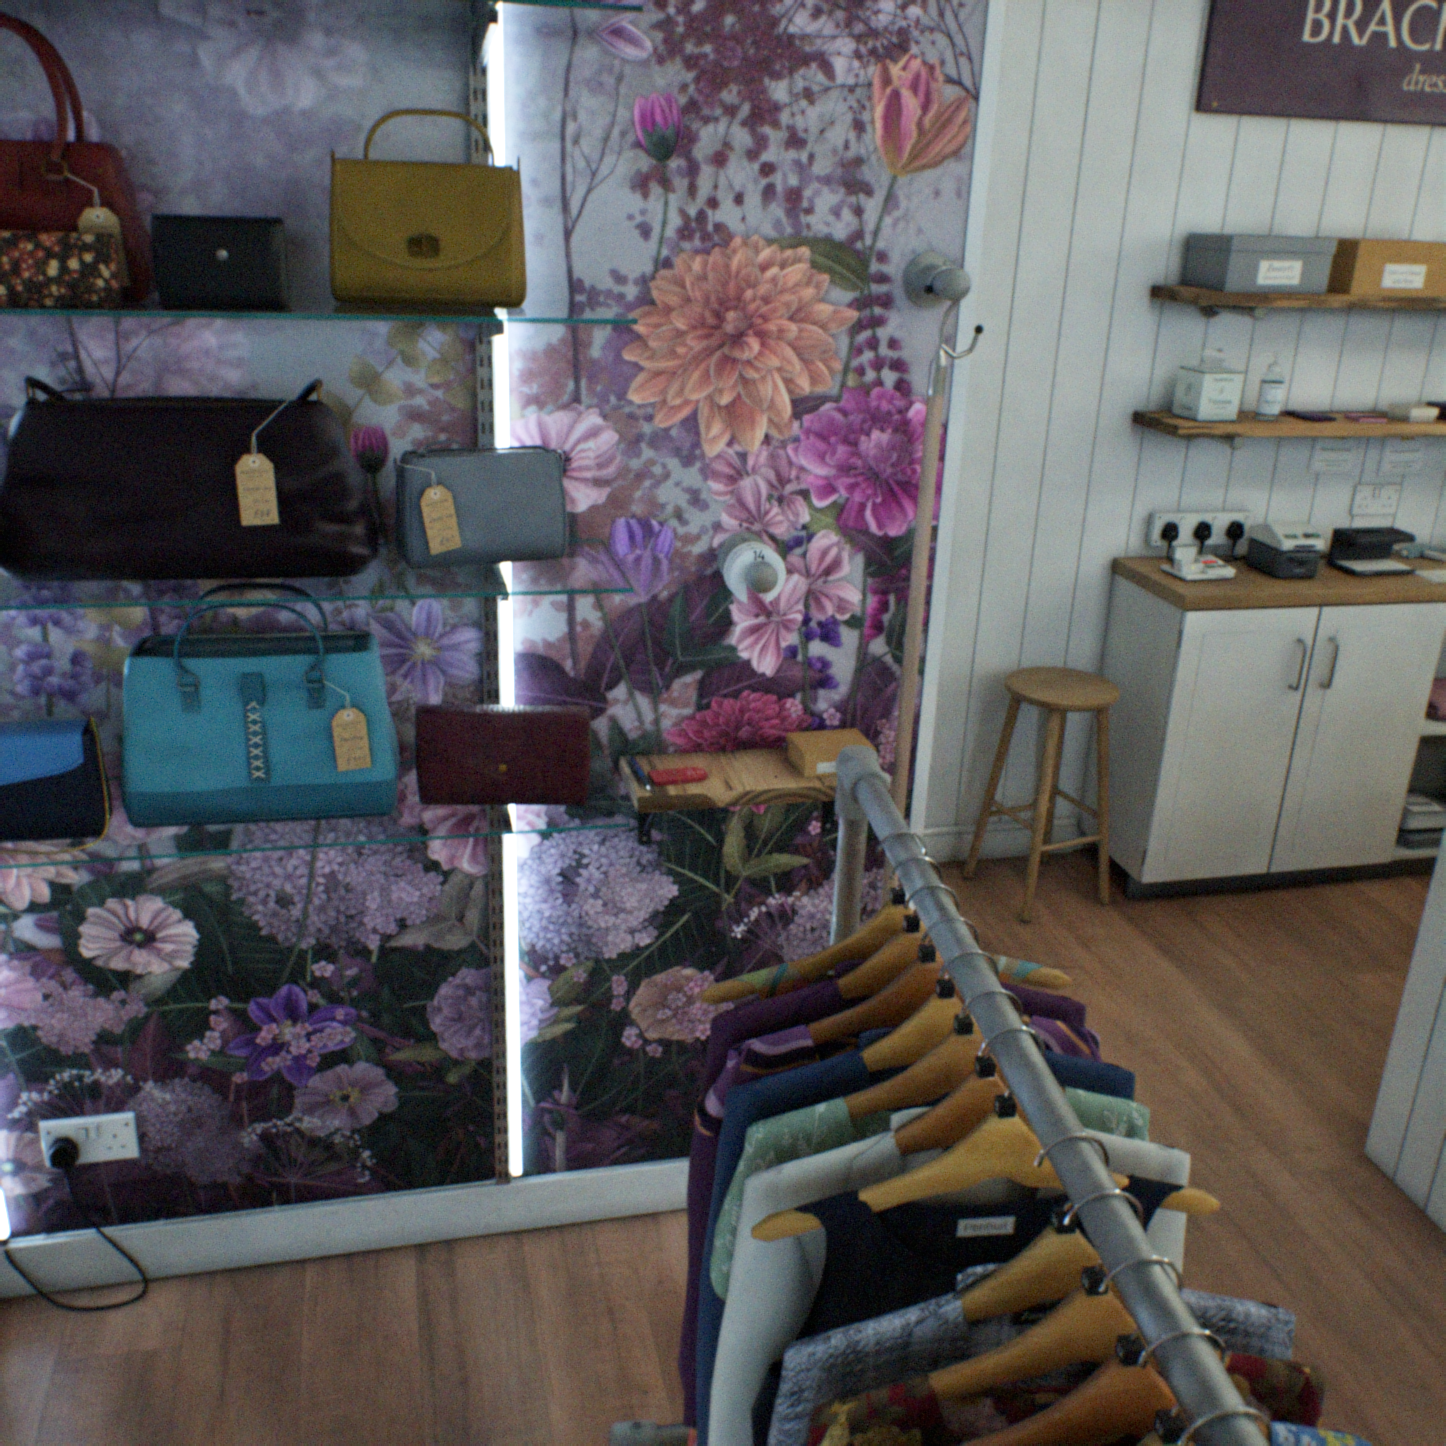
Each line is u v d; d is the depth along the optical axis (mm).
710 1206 1372
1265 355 3588
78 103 1711
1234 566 3811
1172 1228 1270
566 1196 2587
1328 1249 2628
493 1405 2225
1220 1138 2927
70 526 1762
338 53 1849
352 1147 2460
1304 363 3784
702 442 2150
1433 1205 2705
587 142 1959
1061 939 3681
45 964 2209
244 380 1967
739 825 2407
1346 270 3517
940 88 2043
